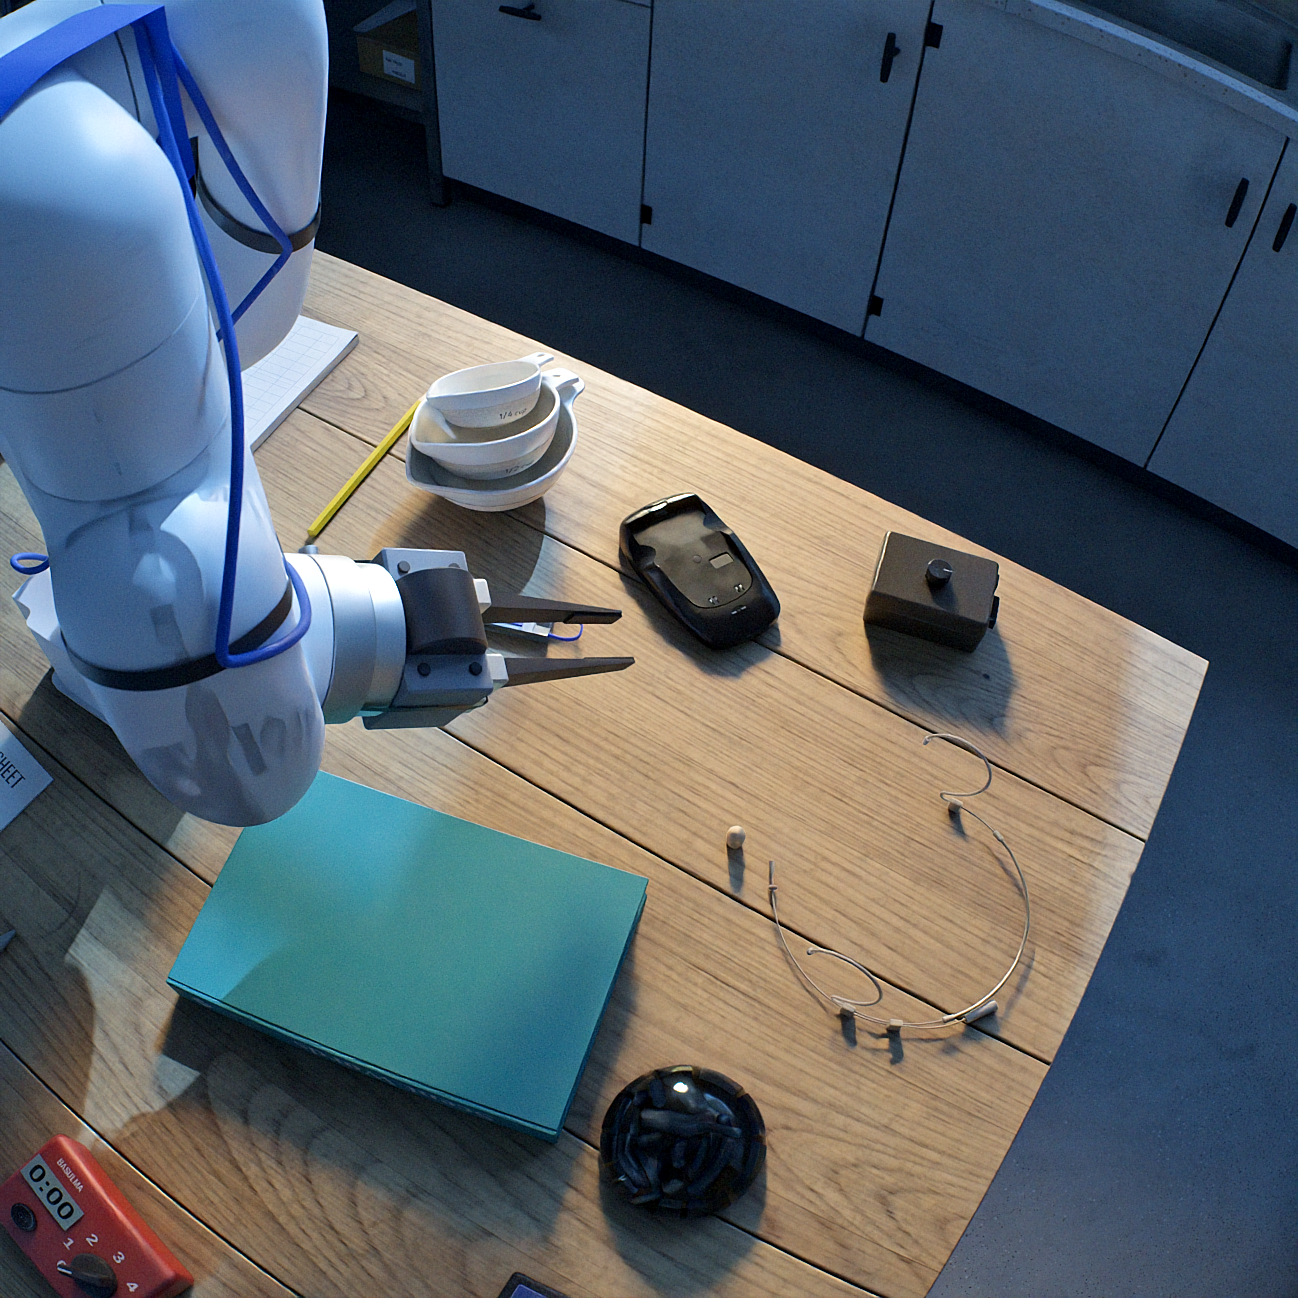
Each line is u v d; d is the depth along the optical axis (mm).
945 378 2202
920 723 701
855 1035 581
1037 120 1637
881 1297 497
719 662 722
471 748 682
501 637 726
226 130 387
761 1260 505
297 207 452
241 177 398
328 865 601
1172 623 1913
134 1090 536
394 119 2800
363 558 760
